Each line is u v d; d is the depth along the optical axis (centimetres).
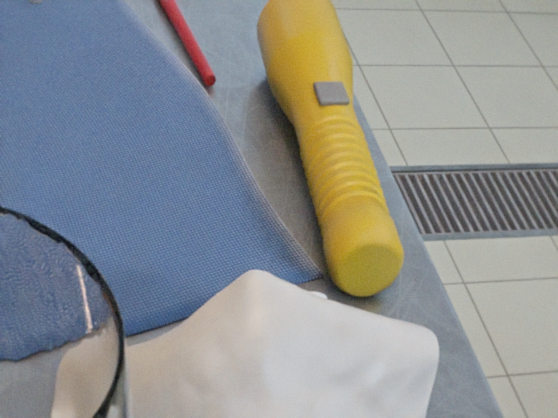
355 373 46.8
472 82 245.7
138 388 45.9
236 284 45.9
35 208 58.7
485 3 269.2
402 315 57.2
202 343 45.2
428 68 246.9
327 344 46.1
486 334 194.6
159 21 71.9
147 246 57.9
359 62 244.8
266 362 44.9
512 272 206.1
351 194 57.6
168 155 62.9
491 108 240.1
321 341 46.0
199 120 65.4
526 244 211.9
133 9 72.5
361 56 246.5
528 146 232.8
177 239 58.5
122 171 61.6
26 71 66.5
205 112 65.9
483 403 53.9
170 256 57.6
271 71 65.5
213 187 61.6
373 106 234.7
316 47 64.4
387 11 260.4
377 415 47.5
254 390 44.7
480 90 244.0
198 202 60.6
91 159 61.9
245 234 59.4
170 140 63.8
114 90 66.3
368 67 244.0
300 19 65.7
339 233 56.4
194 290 56.2
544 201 222.8
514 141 233.3
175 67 68.5
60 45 68.6
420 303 58.0
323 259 59.2
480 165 226.1
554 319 199.3
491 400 54.1
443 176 222.5
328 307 46.6
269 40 66.3
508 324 196.9
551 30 265.3
